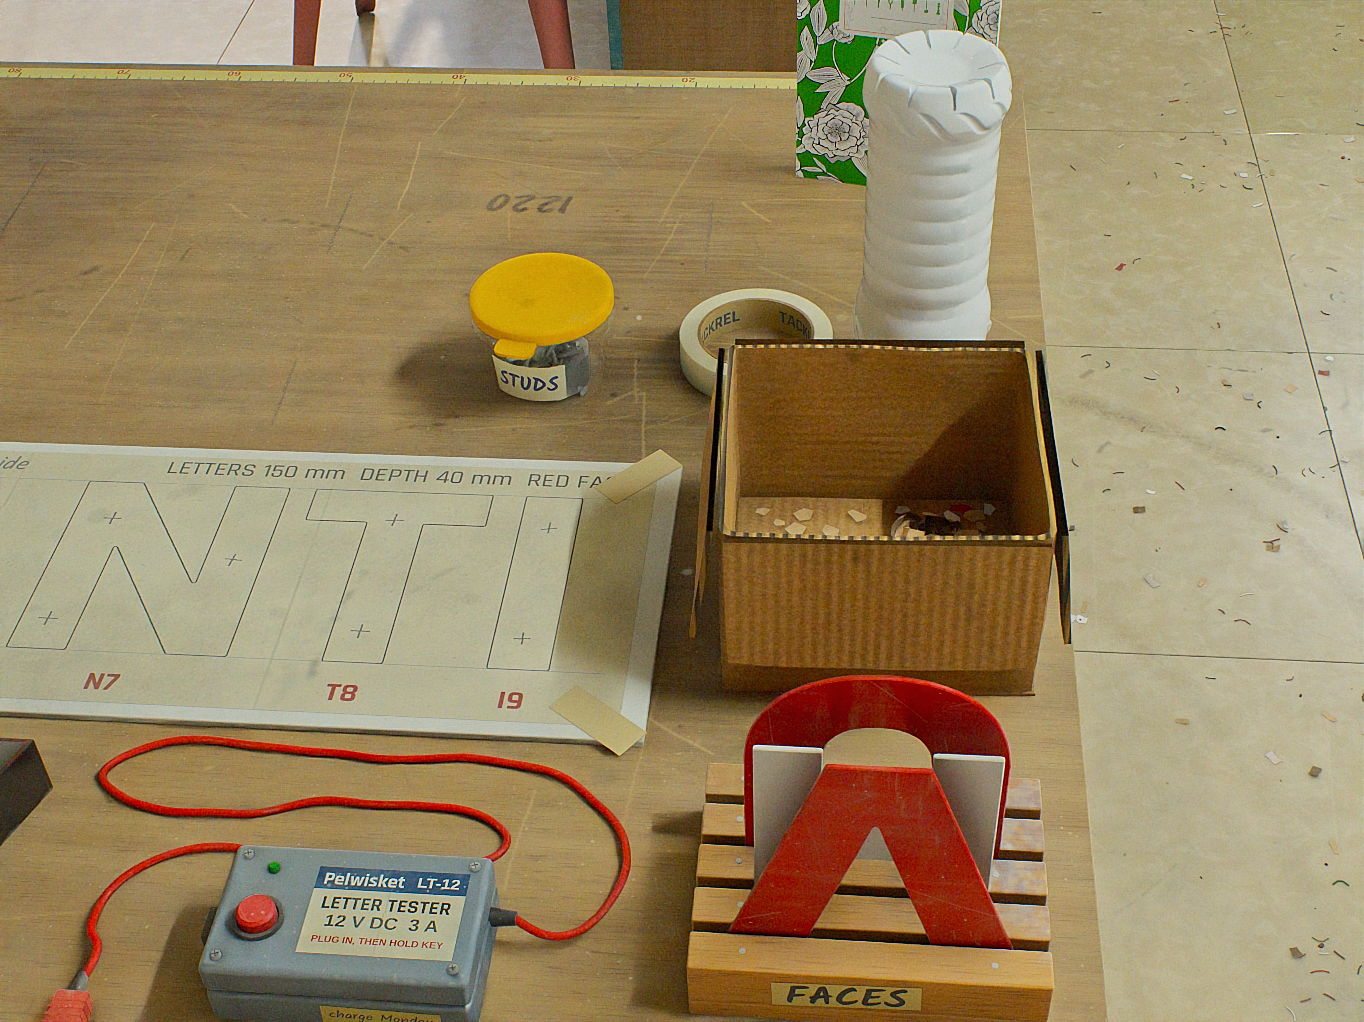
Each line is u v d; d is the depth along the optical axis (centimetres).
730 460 105.3
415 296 133.6
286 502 116.2
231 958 86.0
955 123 102.6
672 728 101.6
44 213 143.9
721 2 276.9
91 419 124.1
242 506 116.1
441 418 122.9
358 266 136.8
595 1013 88.2
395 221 141.3
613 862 94.8
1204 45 322.4
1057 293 268.1
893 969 84.7
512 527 113.7
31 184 147.3
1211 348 257.0
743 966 85.2
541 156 147.7
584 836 96.2
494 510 114.9
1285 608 218.5
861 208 140.4
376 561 111.8
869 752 99.8
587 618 107.5
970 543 94.5
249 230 141.0
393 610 108.6
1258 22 328.0
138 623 108.5
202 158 149.4
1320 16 328.9
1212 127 301.5
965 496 114.3
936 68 105.3
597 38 332.2
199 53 333.3
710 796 93.1
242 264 137.6
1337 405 246.6
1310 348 256.2
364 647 106.3
